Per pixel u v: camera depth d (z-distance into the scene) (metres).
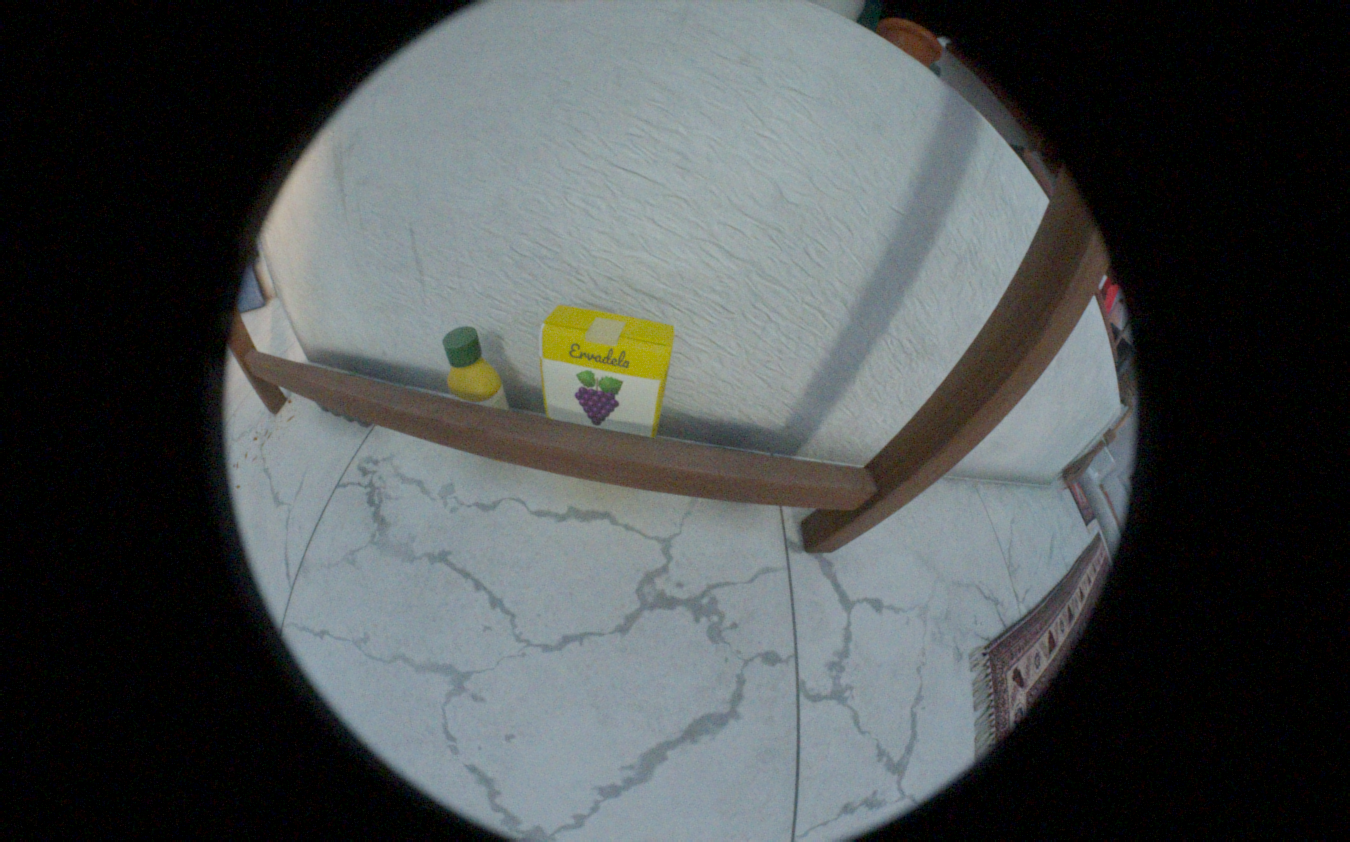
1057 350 0.086
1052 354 0.089
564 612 0.224
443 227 0.193
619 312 0.268
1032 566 0.320
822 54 0.092
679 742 0.155
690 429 0.384
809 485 0.213
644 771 0.130
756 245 0.216
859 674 0.210
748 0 0.065
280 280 0.162
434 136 0.126
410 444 0.289
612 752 0.139
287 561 0.112
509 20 0.063
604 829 0.075
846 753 0.141
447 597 0.195
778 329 0.273
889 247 0.198
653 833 0.078
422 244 0.201
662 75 0.120
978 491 0.460
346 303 0.232
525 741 0.126
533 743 0.127
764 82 0.119
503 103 0.122
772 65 0.107
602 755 0.135
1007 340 0.111
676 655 0.217
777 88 0.121
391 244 0.193
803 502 0.233
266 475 0.145
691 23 0.086
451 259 0.219
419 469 0.272
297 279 0.177
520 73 0.105
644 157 0.168
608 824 0.080
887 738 0.145
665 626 0.235
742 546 0.309
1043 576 0.298
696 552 0.295
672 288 0.249
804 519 0.334
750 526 0.329
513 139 0.147
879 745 0.140
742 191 0.185
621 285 0.248
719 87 0.126
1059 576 0.293
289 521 0.141
